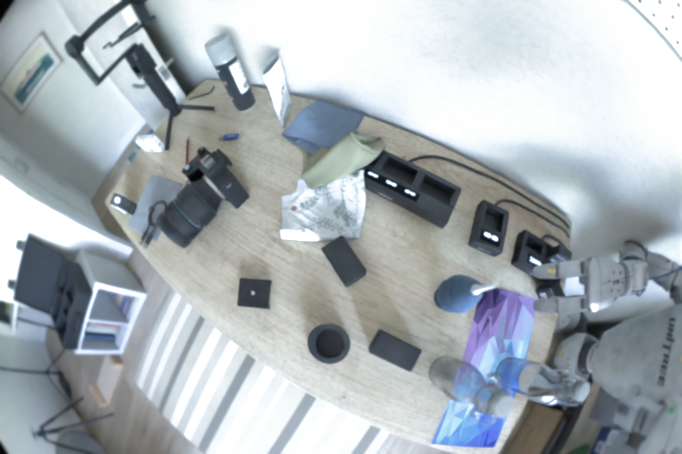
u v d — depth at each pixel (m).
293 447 0.930
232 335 0.359
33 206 0.478
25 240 0.449
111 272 1.056
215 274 0.398
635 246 0.249
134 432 0.853
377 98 0.471
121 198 0.410
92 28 0.127
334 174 0.419
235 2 0.333
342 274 0.354
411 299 0.373
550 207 0.421
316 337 0.340
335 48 0.391
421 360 0.338
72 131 1.072
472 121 0.396
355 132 0.451
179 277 0.397
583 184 0.331
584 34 0.133
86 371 0.979
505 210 0.390
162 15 0.390
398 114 0.485
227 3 0.338
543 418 0.706
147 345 1.117
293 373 0.337
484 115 0.368
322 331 0.351
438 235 0.409
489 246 0.369
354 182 0.423
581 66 0.175
